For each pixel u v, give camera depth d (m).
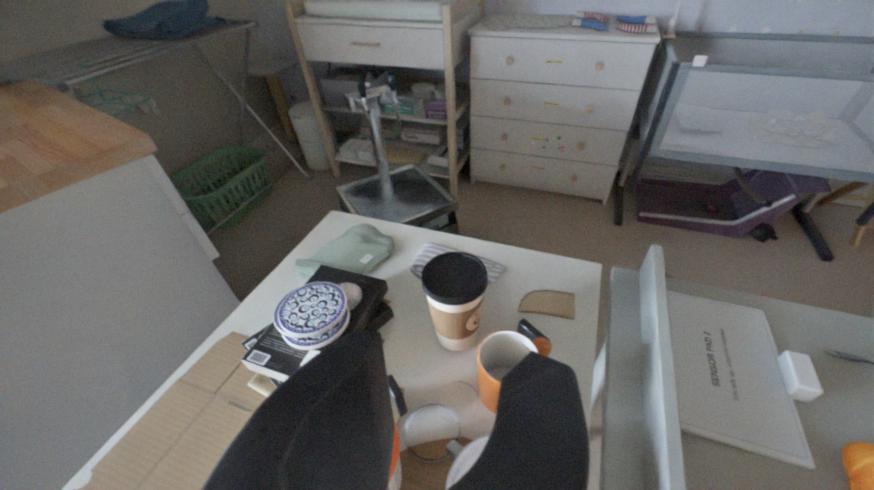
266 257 1.859
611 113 1.717
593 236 1.881
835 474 0.437
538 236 1.897
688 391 0.507
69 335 0.794
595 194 2.018
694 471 0.445
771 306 0.620
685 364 0.537
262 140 2.725
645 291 0.617
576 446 0.091
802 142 1.424
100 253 0.787
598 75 1.631
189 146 2.234
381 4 1.660
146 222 0.837
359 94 1.457
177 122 2.139
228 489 0.081
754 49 1.684
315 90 2.027
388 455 0.159
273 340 0.531
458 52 1.750
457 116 1.923
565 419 0.100
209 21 1.653
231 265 1.826
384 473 0.151
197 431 0.501
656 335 0.513
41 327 0.750
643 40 1.487
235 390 0.543
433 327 0.615
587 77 1.651
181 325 0.995
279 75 2.688
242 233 2.011
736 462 0.451
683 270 1.684
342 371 0.119
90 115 0.871
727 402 0.494
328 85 2.005
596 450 1.143
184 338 1.015
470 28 1.841
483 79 1.812
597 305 0.636
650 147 1.620
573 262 0.715
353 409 0.123
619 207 1.995
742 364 0.533
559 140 1.886
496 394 0.461
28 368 0.757
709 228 1.827
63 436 0.856
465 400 0.521
